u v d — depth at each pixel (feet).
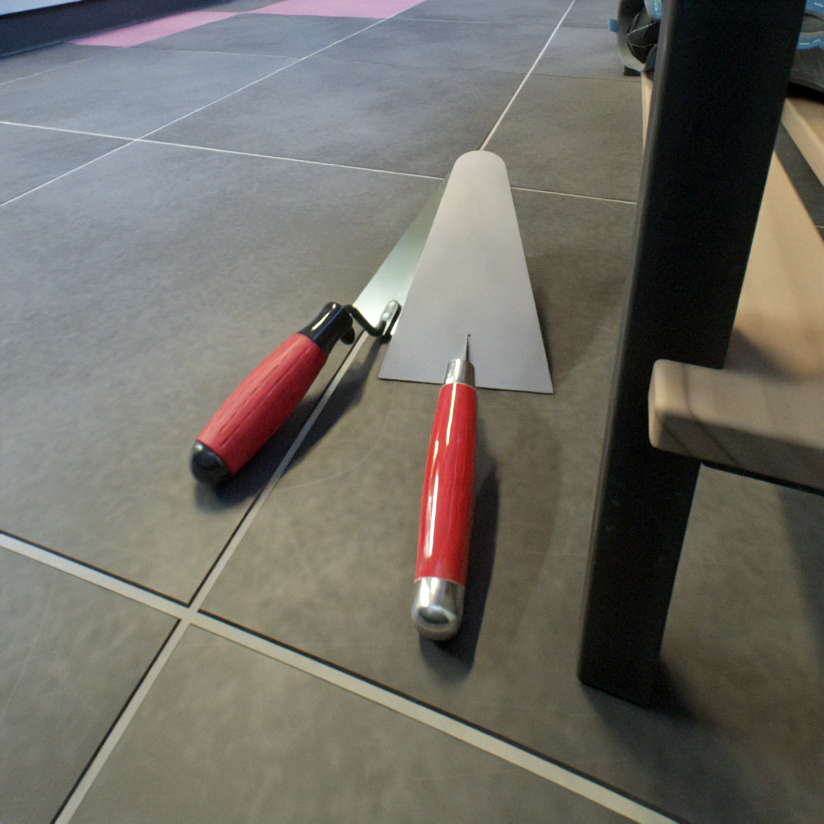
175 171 2.484
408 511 1.072
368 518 1.060
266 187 2.329
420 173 2.428
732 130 0.490
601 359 1.424
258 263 1.833
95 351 1.474
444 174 2.415
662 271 0.557
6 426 1.264
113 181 2.402
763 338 0.617
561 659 0.860
